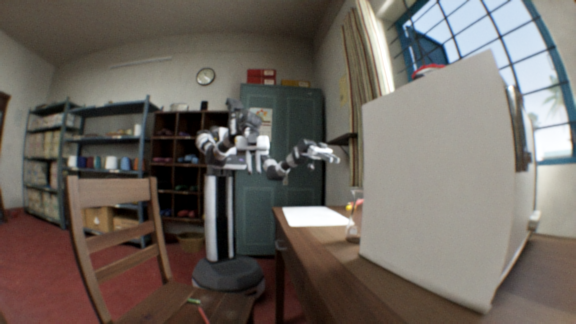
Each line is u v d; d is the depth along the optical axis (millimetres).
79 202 365
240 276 1209
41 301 363
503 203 129
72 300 611
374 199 359
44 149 1638
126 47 2305
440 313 153
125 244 1898
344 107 1759
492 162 147
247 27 2493
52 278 659
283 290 1004
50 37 1164
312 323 335
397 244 289
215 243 1392
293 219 751
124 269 486
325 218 770
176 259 1830
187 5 1866
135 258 557
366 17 1033
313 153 937
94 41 1904
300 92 2183
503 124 130
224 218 1458
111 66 2203
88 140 1849
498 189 137
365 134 393
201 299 620
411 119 275
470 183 176
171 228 2349
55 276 707
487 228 145
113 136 1845
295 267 527
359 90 1210
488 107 148
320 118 2203
